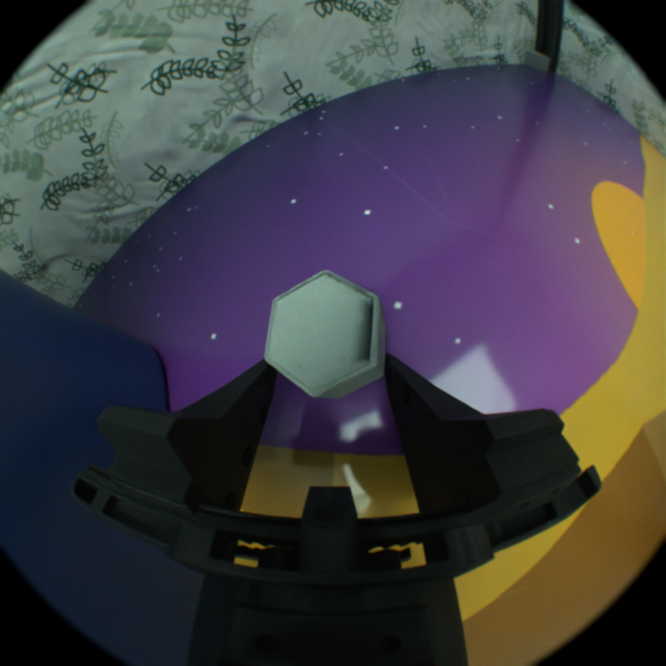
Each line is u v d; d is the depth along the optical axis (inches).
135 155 7.38
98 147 5.91
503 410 4.20
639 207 3.81
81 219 7.83
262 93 7.94
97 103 4.34
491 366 4.55
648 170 3.66
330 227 6.68
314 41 6.35
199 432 2.30
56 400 2.86
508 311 4.75
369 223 6.39
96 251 9.74
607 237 4.23
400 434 3.97
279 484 4.93
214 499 2.40
